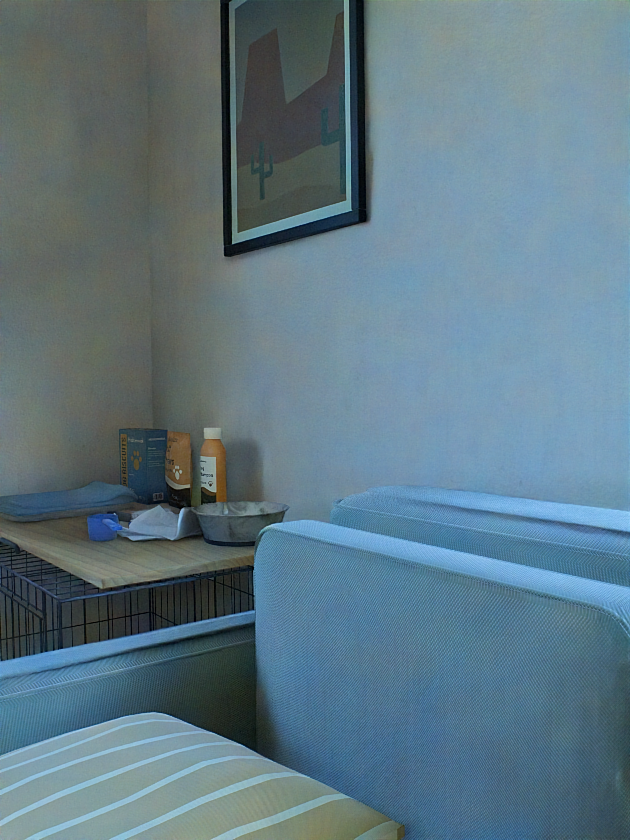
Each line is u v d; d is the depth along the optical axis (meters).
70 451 2.166
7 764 0.827
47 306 2.118
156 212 2.249
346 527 1.109
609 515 0.962
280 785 0.784
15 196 2.060
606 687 0.695
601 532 0.892
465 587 0.828
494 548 0.962
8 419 2.065
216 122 1.975
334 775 0.985
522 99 1.241
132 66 2.243
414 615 0.875
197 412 2.097
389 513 1.120
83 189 2.168
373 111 1.516
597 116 1.138
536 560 0.913
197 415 2.097
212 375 2.029
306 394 1.715
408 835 0.883
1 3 2.023
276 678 1.085
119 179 2.230
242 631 1.206
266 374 1.834
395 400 1.494
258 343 1.856
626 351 1.115
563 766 0.723
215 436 1.836
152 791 0.751
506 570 0.838
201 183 2.043
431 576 0.869
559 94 1.187
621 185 1.112
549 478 1.226
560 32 1.181
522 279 1.254
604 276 1.139
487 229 1.306
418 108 1.421
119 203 2.232
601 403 1.150
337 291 1.620
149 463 2.061
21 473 2.088
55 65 2.112
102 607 2.232
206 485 1.843
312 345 1.692
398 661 0.888
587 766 0.708
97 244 2.197
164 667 1.102
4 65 2.033
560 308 1.200
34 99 2.082
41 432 2.117
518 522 0.974
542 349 1.228
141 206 2.272
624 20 1.097
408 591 0.890
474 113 1.319
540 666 0.741
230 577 1.991
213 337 2.019
